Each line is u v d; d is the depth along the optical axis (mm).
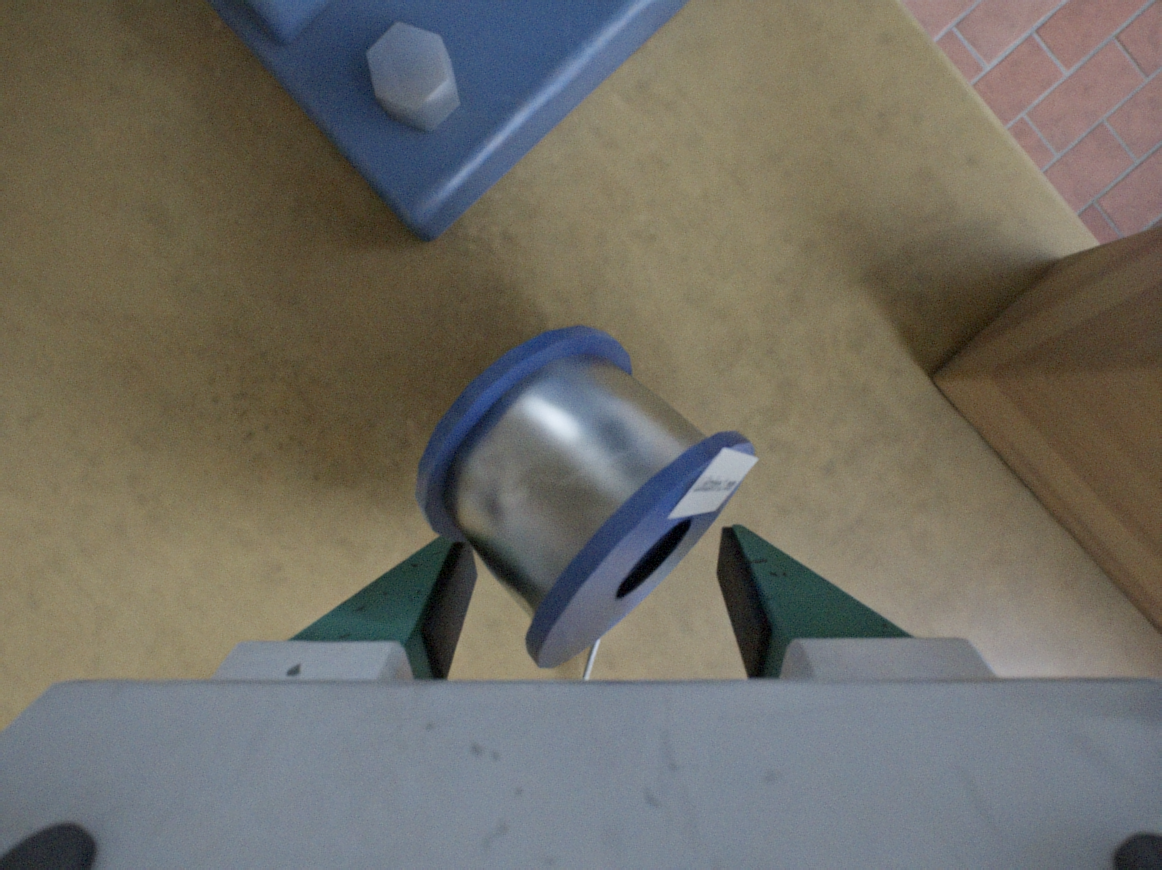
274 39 94
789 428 112
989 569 113
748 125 107
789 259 109
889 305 109
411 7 94
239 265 113
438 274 111
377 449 115
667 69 107
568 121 108
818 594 78
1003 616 113
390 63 87
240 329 114
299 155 110
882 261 108
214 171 111
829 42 105
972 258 108
